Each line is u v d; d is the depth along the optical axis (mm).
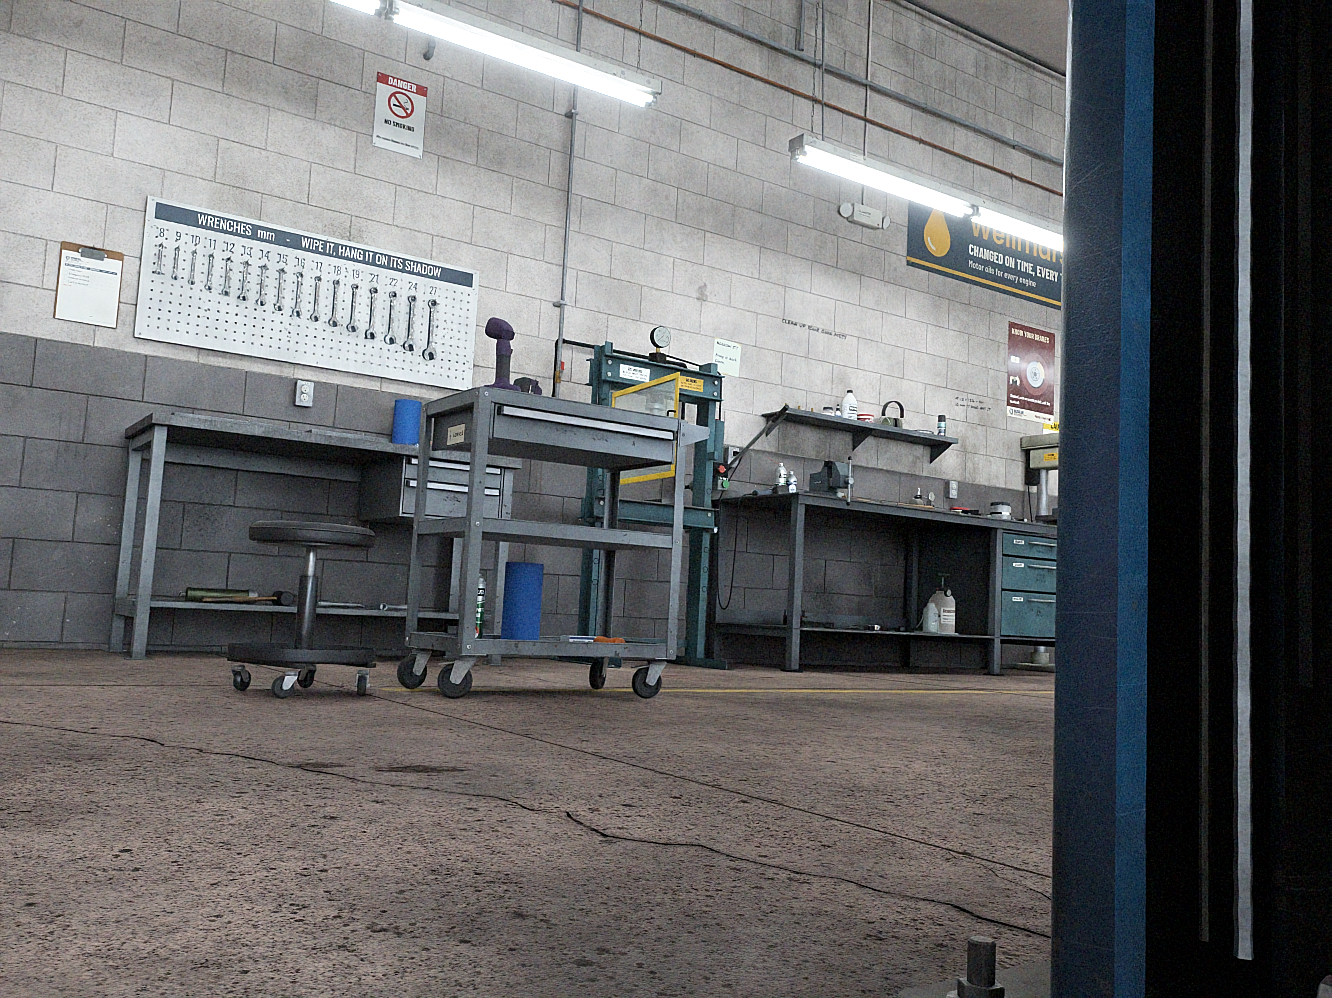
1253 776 836
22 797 1452
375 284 5279
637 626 6010
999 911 1124
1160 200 809
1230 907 810
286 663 2928
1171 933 769
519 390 3367
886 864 1311
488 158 5665
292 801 1512
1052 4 7445
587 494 5522
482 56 5678
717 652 6196
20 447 4459
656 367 5655
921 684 5153
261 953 878
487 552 5547
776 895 1139
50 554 4496
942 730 2989
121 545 4565
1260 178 886
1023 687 5367
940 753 2458
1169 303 809
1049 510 7978
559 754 2115
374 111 5343
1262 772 843
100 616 4584
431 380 5409
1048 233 6360
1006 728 3150
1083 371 718
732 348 6467
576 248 5924
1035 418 7942
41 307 4525
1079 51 746
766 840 1412
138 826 1312
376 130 5344
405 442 5157
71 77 4632
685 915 1047
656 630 6077
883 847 1408
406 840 1306
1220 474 833
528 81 5817
